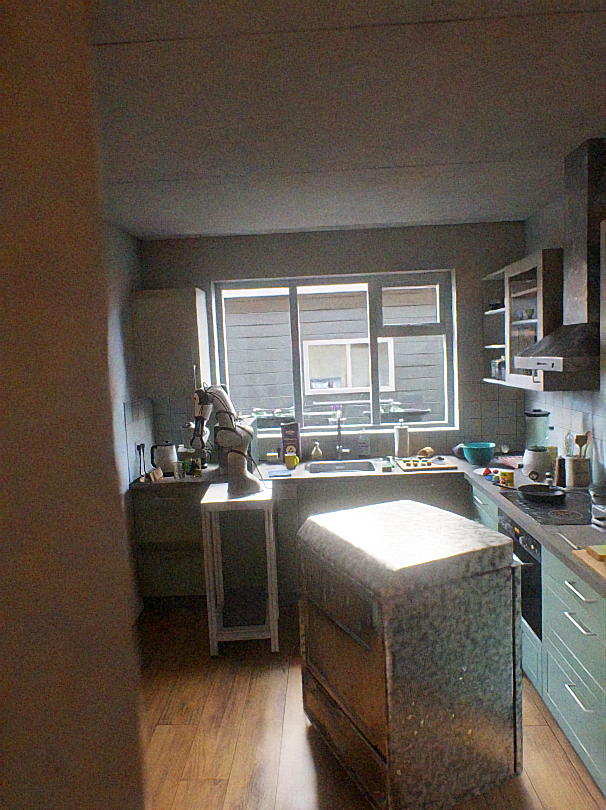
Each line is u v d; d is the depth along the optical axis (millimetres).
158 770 2325
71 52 170
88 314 174
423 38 1594
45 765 137
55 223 155
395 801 1917
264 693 2821
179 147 2331
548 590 2368
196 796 2178
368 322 4247
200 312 3919
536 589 2506
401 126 2218
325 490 3648
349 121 2146
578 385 2955
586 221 2482
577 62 1772
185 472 3939
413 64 1738
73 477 159
